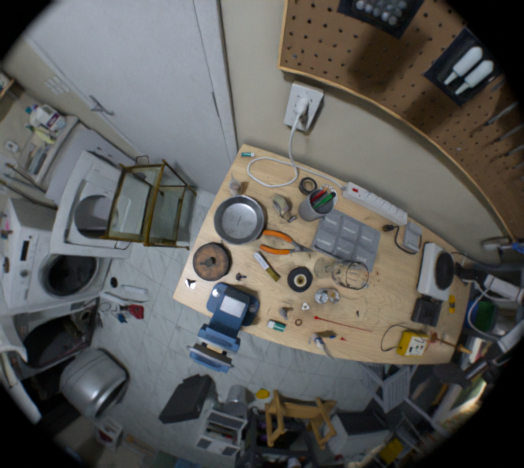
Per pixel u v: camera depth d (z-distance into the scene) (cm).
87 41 17.1
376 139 28.4
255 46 20.0
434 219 38.5
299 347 37.3
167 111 47.8
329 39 13.5
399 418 73.6
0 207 43.8
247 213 44.8
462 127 11.4
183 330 118.1
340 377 103.0
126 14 12.9
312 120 32.9
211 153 70.2
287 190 47.5
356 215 45.4
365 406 89.3
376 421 68.2
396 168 32.1
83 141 77.0
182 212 141.4
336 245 41.6
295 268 41.4
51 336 77.6
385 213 42.5
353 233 43.9
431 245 37.4
